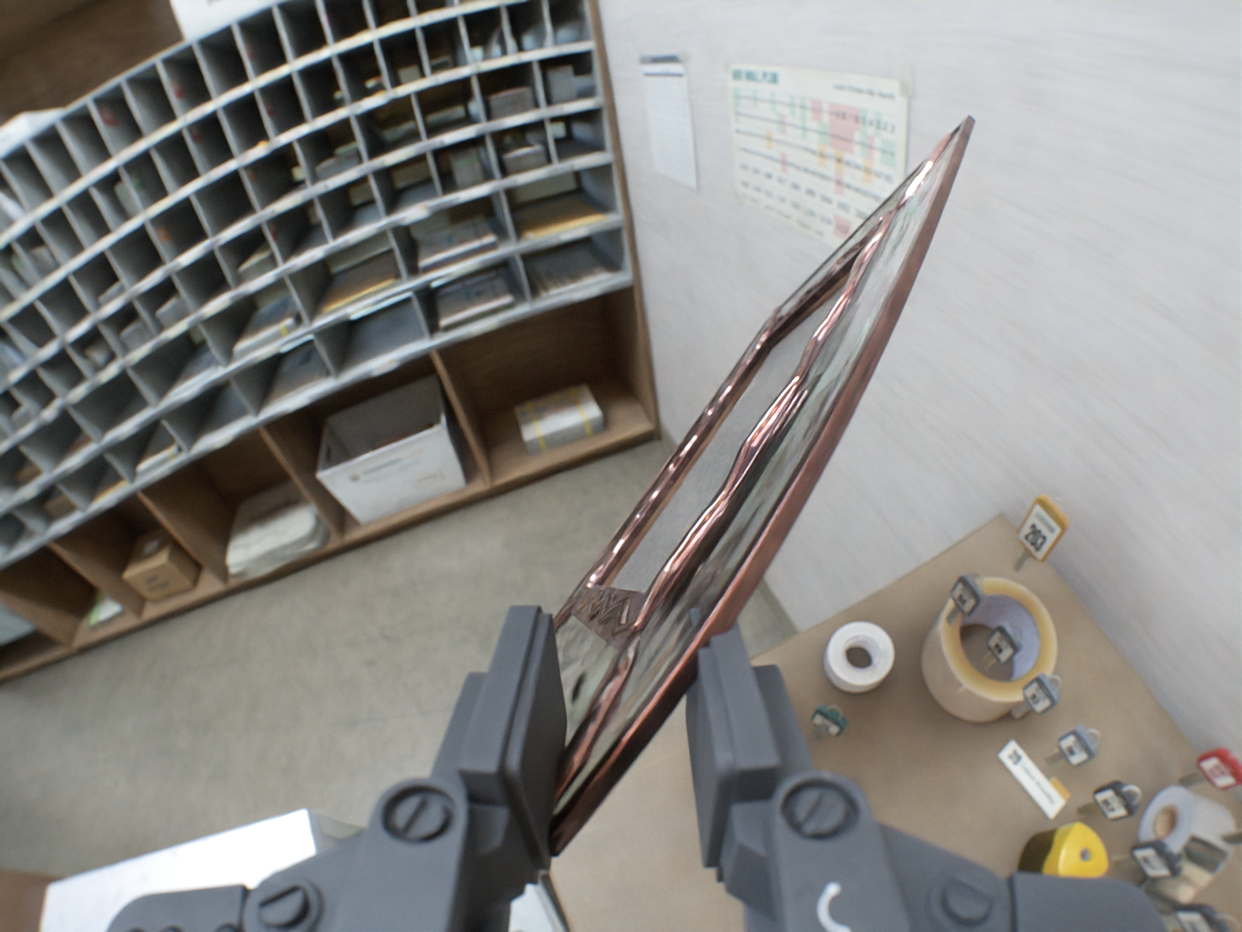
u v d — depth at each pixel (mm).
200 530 1516
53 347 817
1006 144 309
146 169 786
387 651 1440
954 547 443
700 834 69
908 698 354
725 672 69
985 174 347
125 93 654
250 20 663
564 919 867
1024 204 323
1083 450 352
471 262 1257
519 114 1063
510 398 2032
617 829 321
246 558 1561
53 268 731
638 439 1925
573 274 1516
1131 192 222
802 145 577
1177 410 245
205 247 914
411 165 1333
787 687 384
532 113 1049
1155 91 171
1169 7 136
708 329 1155
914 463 627
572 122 1386
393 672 1387
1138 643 313
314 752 1198
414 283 1232
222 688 1354
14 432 873
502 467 1830
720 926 257
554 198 1579
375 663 1412
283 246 1074
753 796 54
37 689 1319
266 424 1322
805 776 52
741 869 51
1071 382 346
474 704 74
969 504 540
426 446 1604
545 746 73
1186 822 174
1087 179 252
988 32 260
